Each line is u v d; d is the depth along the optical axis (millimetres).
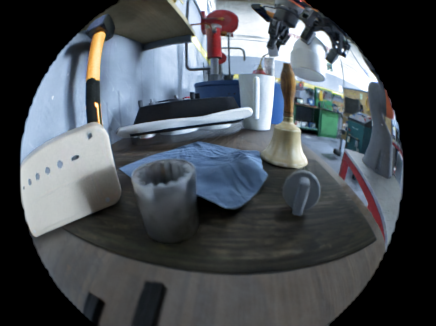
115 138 418
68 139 101
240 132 443
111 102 373
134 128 324
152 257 103
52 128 182
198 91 816
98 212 143
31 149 122
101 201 142
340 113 3798
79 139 110
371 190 329
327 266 83
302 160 234
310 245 104
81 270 76
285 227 127
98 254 97
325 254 92
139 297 69
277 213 144
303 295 68
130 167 242
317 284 72
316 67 188
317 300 60
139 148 340
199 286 85
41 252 60
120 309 59
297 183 138
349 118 1839
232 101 385
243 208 154
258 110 398
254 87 371
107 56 293
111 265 91
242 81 428
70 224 118
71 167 111
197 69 981
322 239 107
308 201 136
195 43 1281
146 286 77
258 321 59
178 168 129
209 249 112
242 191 178
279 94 696
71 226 116
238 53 4057
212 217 144
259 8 266
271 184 192
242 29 3637
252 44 3857
